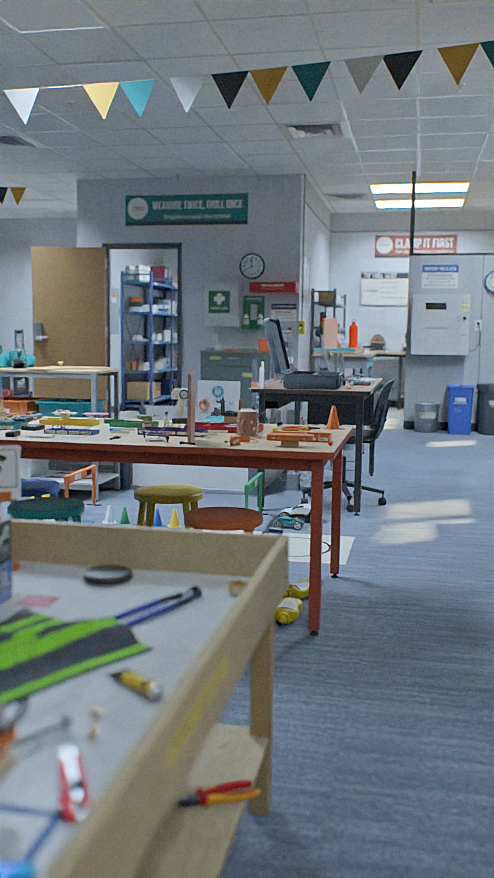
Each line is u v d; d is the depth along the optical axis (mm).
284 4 4708
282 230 9698
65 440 3042
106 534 1892
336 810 1862
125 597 1684
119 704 1197
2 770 904
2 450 1853
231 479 5580
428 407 9268
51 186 10613
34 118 7271
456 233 12270
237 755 1739
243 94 6470
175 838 1450
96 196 10093
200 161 8944
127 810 819
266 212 9711
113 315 10869
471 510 5143
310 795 1922
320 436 3083
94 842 735
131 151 8530
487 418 9151
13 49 5511
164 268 12253
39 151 8584
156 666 1336
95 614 1580
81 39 5308
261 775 1829
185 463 2976
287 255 9720
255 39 5269
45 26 5072
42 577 1816
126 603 1647
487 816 1846
